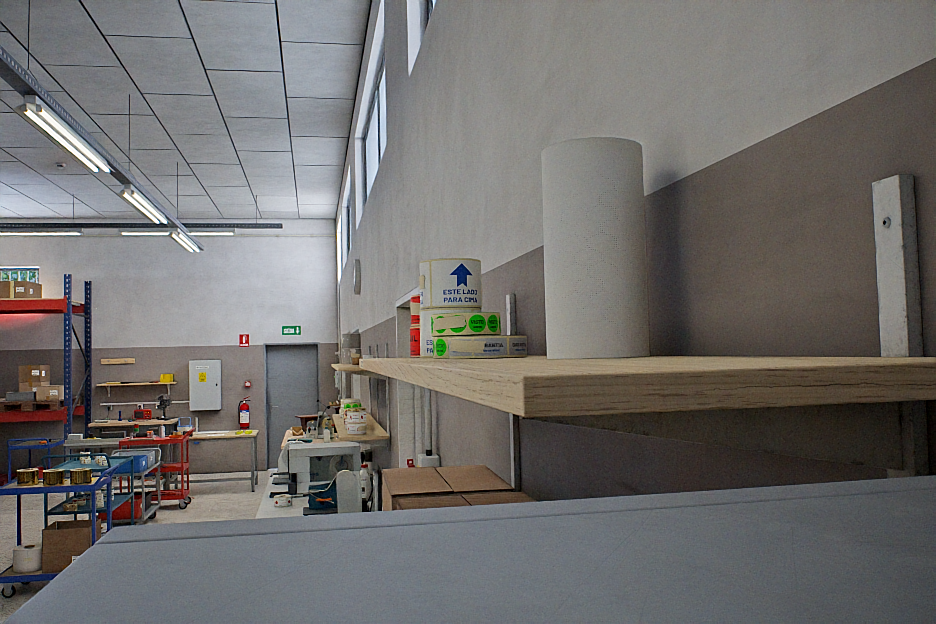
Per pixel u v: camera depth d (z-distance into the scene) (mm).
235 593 171
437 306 1369
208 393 12407
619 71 1013
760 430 498
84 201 11088
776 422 500
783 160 663
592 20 1107
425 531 227
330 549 208
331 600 165
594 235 818
